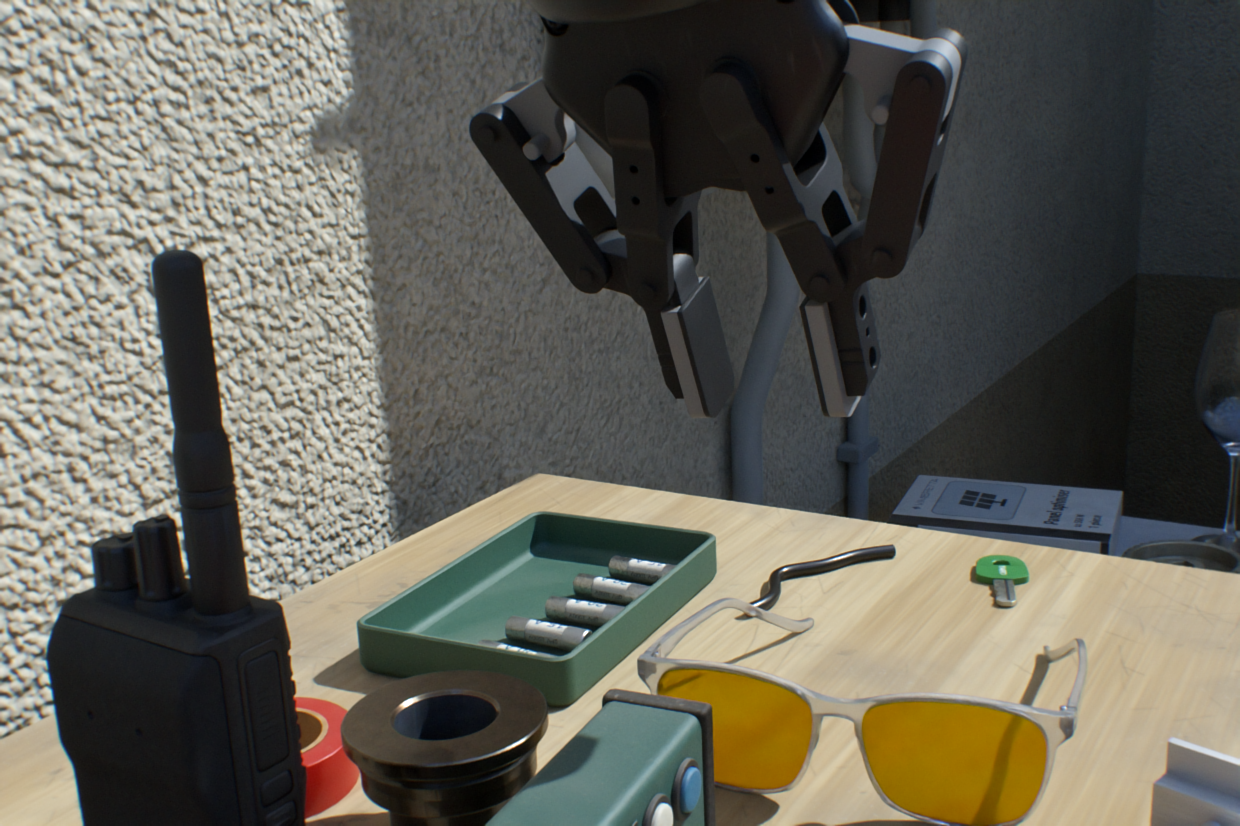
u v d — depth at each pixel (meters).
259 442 0.697
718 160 0.369
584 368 0.949
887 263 0.364
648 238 0.387
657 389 1.039
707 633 0.610
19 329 0.574
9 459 0.577
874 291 1.398
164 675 0.324
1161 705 0.534
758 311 1.173
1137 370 2.545
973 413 1.732
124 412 0.624
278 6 0.677
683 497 0.785
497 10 0.825
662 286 0.396
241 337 0.679
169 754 0.328
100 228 0.603
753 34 0.346
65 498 0.602
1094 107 2.095
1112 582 0.649
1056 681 0.556
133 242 0.618
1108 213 2.250
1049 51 1.852
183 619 0.336
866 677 0.564
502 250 0.854
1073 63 1.963
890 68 0.345
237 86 0.660
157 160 0.625
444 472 0.829
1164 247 2.467
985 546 0.698
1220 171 2.390
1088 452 2.312
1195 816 0.425
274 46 0.677
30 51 0.565
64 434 0.598
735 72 0.347
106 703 0.337
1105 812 0.464
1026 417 1.951
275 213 0.690
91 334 0.605
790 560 0.689
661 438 1.052
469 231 0.824
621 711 0.424
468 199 0.820
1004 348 1.819
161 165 0.627
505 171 0.394
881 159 0.351
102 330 0.609
